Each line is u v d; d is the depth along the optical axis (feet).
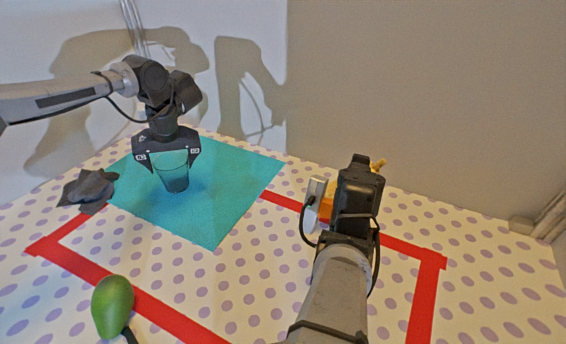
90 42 2.774
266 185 2.716
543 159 2.061
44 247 2.269
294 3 2.229
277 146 3.086
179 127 2.197
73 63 2.703
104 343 1.765
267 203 2.564
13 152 2.539
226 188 2.693
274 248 2.218
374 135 2.508
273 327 1.802
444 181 2.447
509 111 1.985
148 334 1.788
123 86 1.634
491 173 2.246
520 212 2.315
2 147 2.479
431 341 1.746
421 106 2.208
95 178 2.670
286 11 2.288
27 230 2.396
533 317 1.877
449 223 2.384
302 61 2.446
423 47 2.000
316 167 2.923
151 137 2.113
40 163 2.712
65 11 2.570
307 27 2.279
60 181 2.816
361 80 2.306
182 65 3.088
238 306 1.899
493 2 1.752
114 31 2.928
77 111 2.840
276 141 3.055
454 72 1.998
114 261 2.161
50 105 1.404
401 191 2.659
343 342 0.537
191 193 2.651
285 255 2.172
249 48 2.611
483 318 1.850
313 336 0.536
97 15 2.768
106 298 1.716
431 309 1.877
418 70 2.087
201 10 2.631
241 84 2.865
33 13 2.425
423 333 1.775
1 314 1.940
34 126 2.595
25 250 2.258
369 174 1.315
